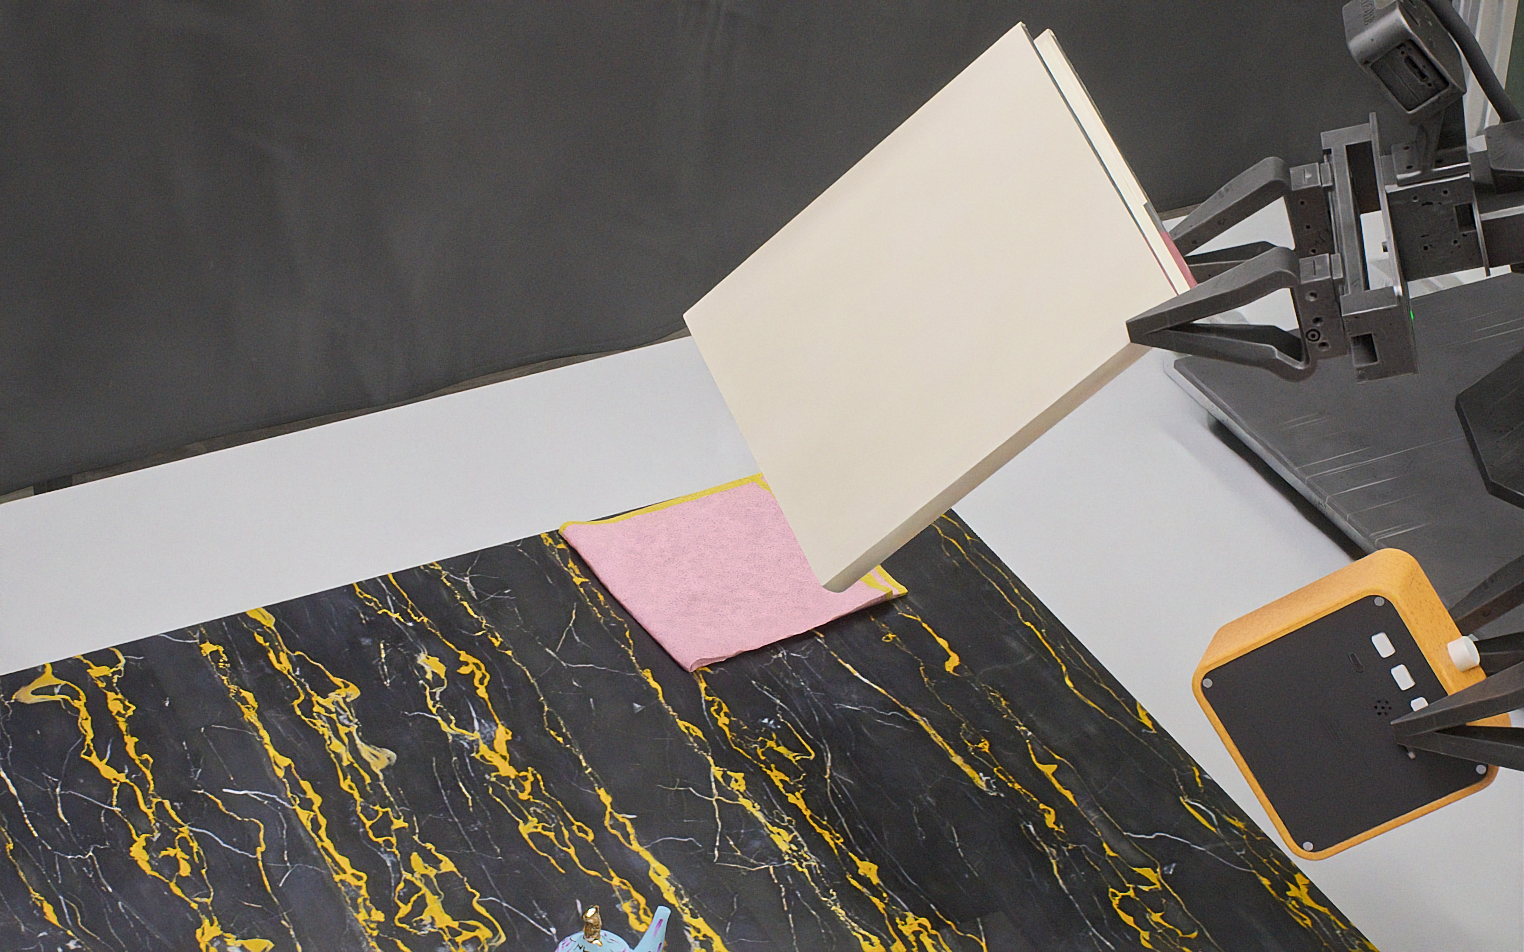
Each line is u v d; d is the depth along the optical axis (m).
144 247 1.886
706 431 1.989
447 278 1.983
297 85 1.878
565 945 1.538
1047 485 1.950
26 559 1.871
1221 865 1.679
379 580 1.860
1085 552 1.897
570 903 1.646
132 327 1.908
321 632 1.820
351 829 1.688
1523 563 1.466
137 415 1.939
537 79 1.945
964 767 1.737
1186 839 1.694
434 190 1.946
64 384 1.906
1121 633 1.836
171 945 1.616
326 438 1.975
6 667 1.792
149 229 1.882
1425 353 1.987
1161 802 1.717
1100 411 2.015
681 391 2.024
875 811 1.707
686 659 1.794
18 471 1.919
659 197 2.017
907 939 1.630
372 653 1.806
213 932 1.624
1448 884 1.672
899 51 2.048
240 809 1.699
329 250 1.940
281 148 1.894
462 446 1.971
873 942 1.627
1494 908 1.658
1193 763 1.744
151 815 1.693
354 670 1.793
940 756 1.744
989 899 1.654
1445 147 1.407
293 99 1.882
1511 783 1.737
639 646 1.816
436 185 1.945
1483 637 1.763
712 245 2.065
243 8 1.842
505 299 2.013
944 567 1.880
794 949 1.622
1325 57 2.209
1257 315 2.108
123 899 1.642
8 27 1.777
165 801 1.702
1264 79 2.193
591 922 1.524
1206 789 1.727
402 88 1.901
